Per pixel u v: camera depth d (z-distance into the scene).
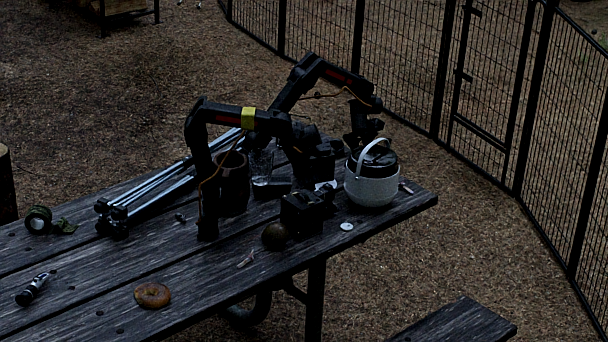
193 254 2.912
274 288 3.423
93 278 2.762
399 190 3.285
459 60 4.939
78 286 2.726
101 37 6.306
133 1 6.461
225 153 3.082
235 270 2.833
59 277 2.759
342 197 3.226
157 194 3.179
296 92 3.277
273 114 2.798
